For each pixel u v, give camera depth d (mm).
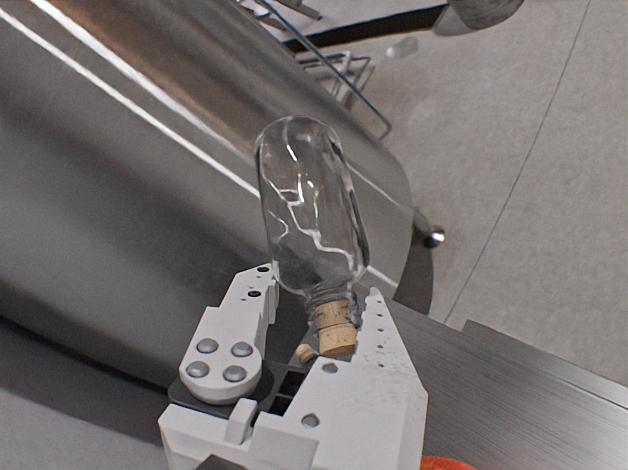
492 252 1402
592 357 1025
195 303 982
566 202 1288
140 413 1292
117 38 768
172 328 1003
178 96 851
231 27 999
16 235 773
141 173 829
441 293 1466
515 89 1655
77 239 819
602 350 1014
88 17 729
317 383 121
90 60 739
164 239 890
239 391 115
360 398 117
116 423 1136
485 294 1348
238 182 944
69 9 704
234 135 933
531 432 277
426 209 1695
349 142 1213
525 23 1785
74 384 1192
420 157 1857
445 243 1554
